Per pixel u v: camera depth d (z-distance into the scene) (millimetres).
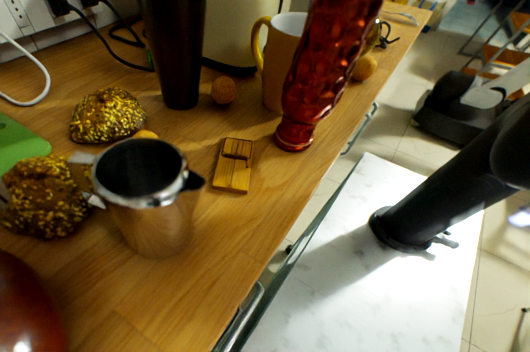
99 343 193
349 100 405
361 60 414
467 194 346
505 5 3574
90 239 243
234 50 398
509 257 1233
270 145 334
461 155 347
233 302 215
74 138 311
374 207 532
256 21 331
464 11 3354
